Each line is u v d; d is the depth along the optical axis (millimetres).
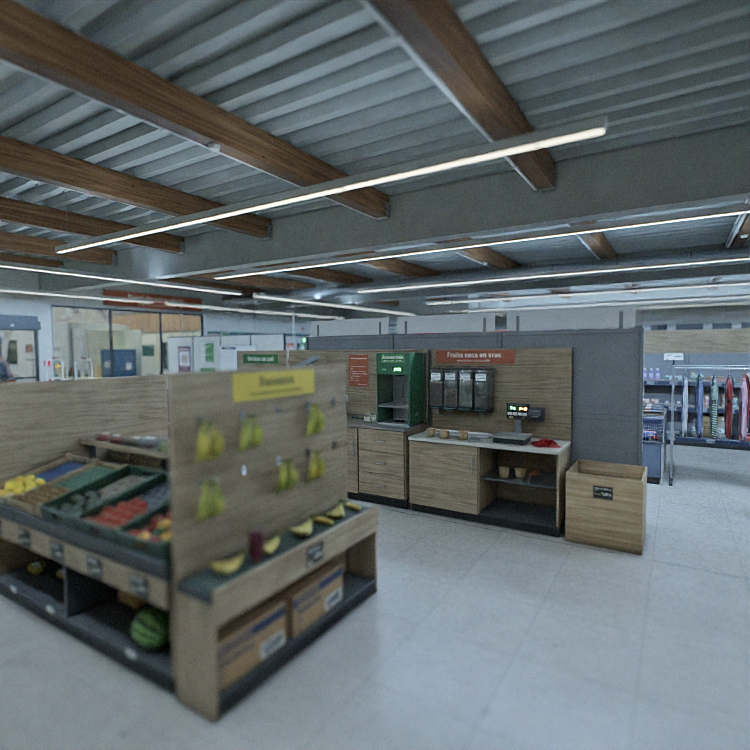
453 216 6127
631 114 4418
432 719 2273
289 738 2169
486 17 3184
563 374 4829
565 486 4640
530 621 3078
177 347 12628
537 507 4935
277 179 5951
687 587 3492
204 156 5225
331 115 4338
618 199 5145
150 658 2553
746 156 4566
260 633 2534
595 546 4226
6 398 3559
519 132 4244
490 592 3448
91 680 2565
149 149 5136
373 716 2295
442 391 5337
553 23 3258
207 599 2240
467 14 3043
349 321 6271
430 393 5692
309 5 3092
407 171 3551
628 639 2879
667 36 3278
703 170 4745
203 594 2255
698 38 3365
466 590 3480
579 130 2927
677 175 4860
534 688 2473
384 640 2892
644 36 3278
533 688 2473
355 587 3334
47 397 3791
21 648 2849
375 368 5988
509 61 3717
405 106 4234
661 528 4629
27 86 3923
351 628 3020
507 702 2377
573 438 4879
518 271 10436
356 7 3002
